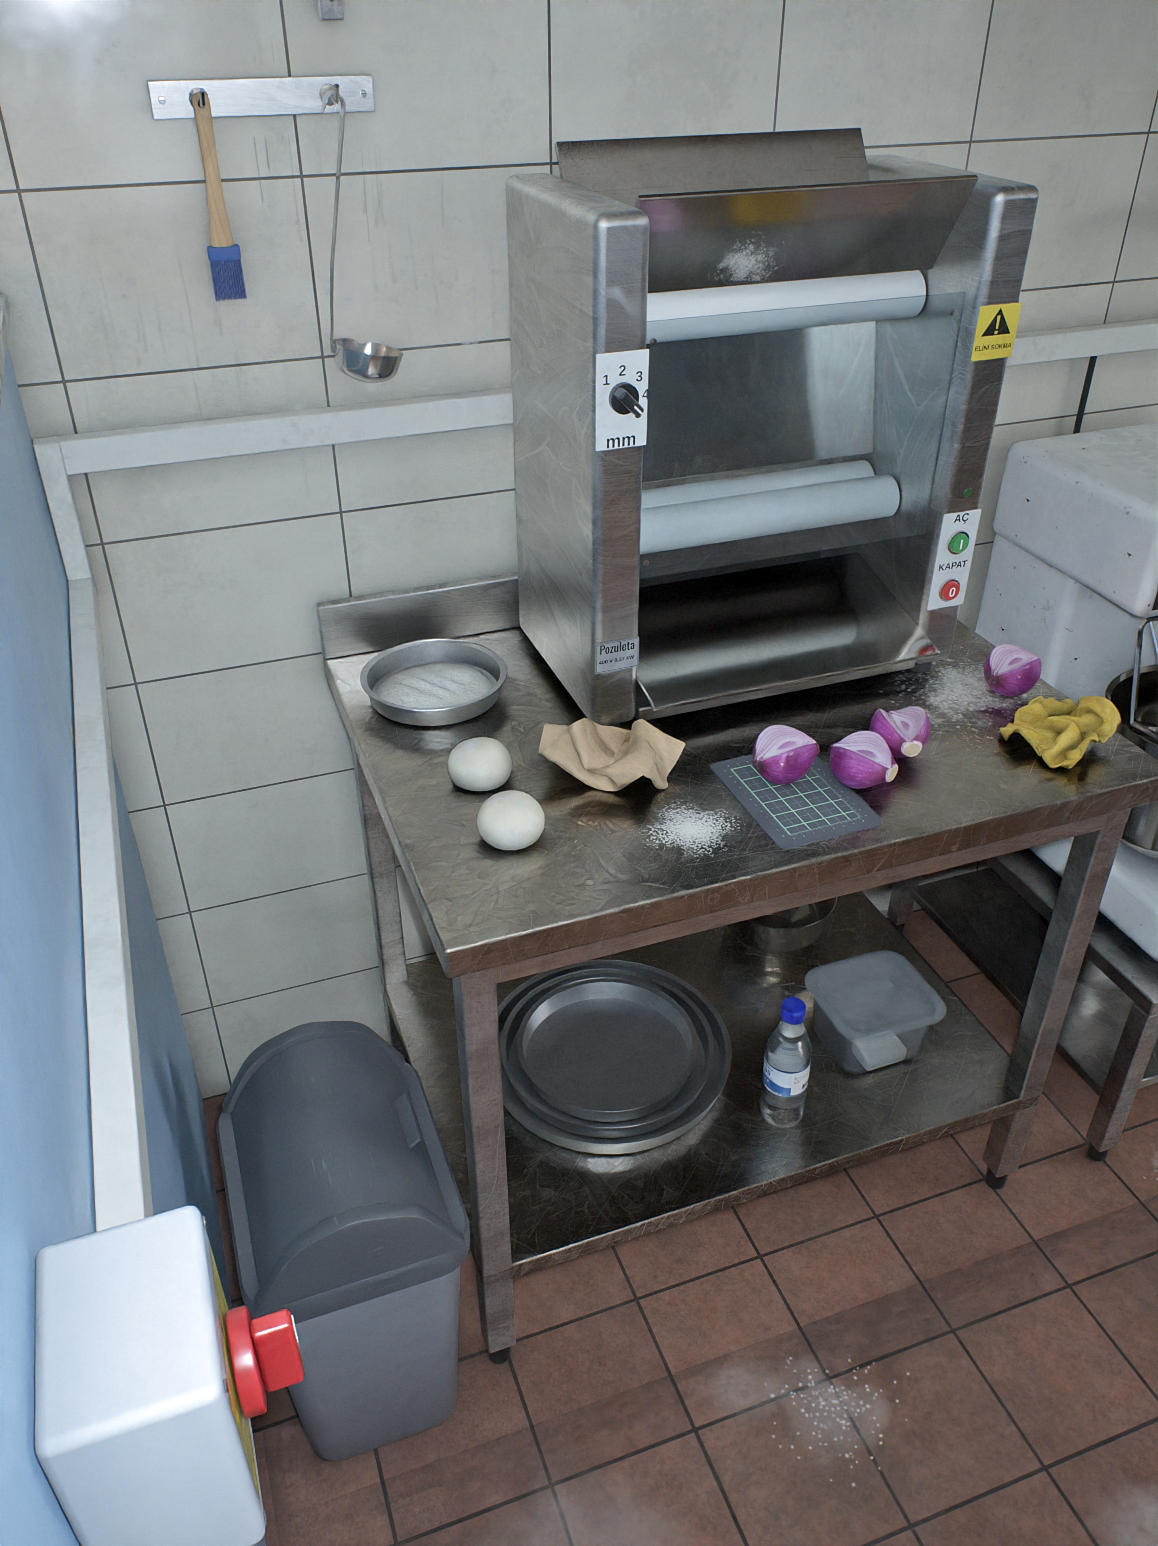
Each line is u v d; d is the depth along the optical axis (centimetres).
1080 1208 186.2
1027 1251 180.0
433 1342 145.8
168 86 127.3
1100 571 172.3
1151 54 164.6
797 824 134.0
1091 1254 179.5
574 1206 160.9
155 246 135.0
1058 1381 163.4
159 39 125.2
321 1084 143.6
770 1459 154.9
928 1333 169.2
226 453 146.9
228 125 131.4
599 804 137.7
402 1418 153.8
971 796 138.9
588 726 138.4
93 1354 50.1
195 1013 194.4
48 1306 51.9
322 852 186.4
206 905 184.1
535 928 120.1
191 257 136.9
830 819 134.8
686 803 137.9
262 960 193.5
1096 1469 153.8
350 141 136.3
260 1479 153.0
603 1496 151.2
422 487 160.9
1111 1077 184.8
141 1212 72.8
